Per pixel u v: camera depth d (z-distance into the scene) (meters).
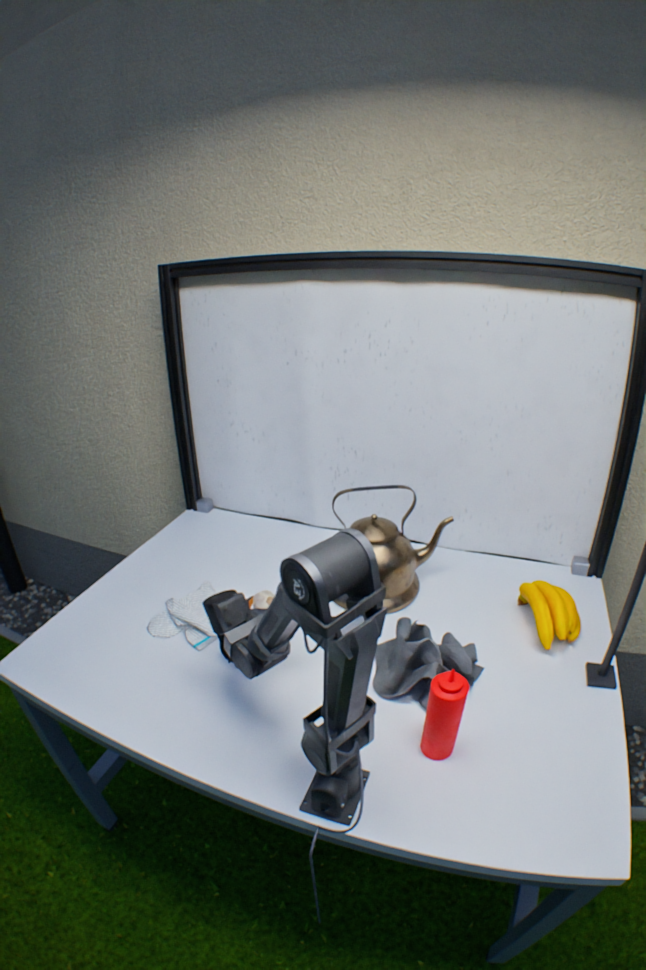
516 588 1.089
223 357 1.280
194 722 0.765
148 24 0.993
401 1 0.809
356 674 0.493
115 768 1.148
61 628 0.971
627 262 0.920
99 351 1.522
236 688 0.841
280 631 0.576
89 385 1.597
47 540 2.076
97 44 1.057
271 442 1.342
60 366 1.613
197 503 1.463
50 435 1.776
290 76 0.980
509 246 1.004
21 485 1.988
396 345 1.110
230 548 1.285
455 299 1.013
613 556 1.206
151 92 1.094
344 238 1.124
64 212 1.349
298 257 1.052
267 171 1.109
